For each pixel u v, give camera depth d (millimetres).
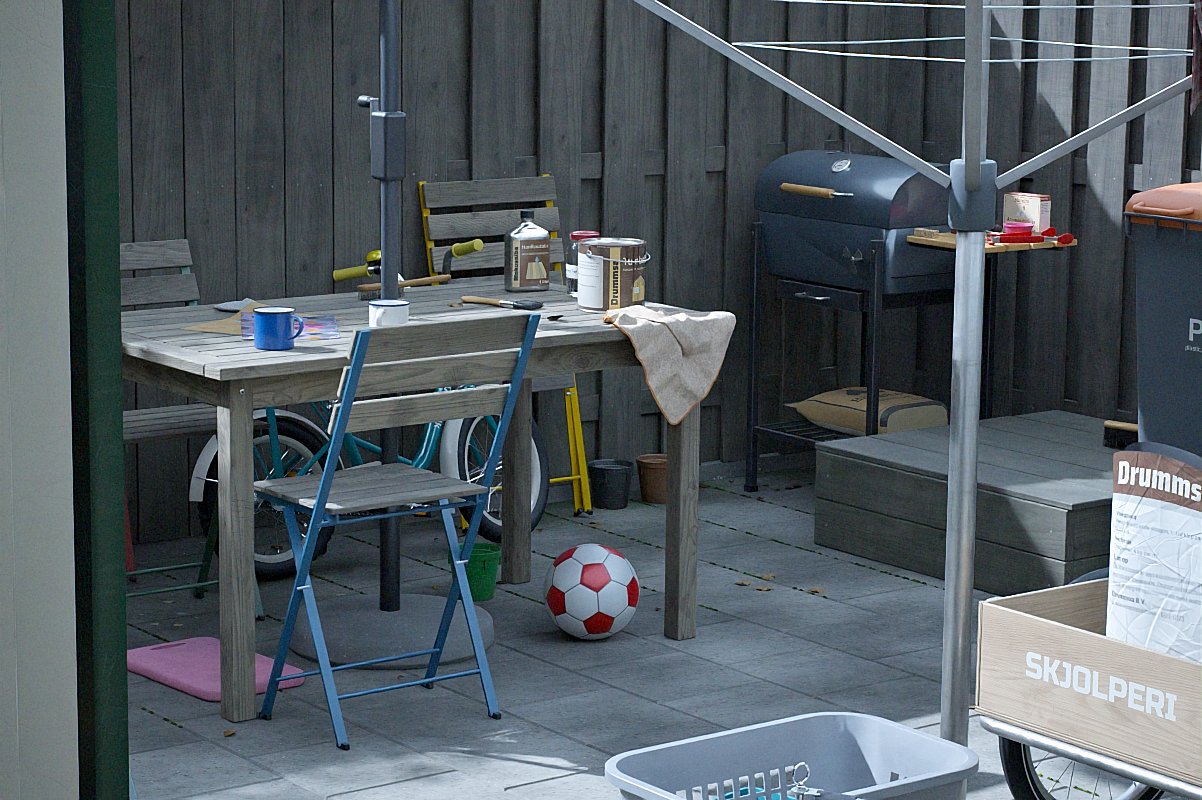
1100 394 7892
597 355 6242
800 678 6184
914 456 7272
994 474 7055
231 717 5802
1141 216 6485
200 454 6899
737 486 8203
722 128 8166
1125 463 4661
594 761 5572
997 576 6938
